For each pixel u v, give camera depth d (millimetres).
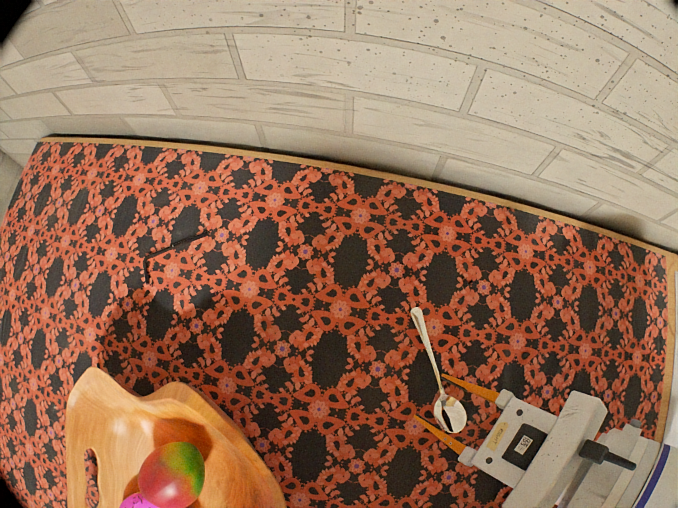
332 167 439
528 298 397
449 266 406
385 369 374
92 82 343
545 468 176
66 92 361
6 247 403
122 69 322
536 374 372
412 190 431
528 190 427
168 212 420
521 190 431
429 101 323
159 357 370
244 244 409
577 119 282
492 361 377
